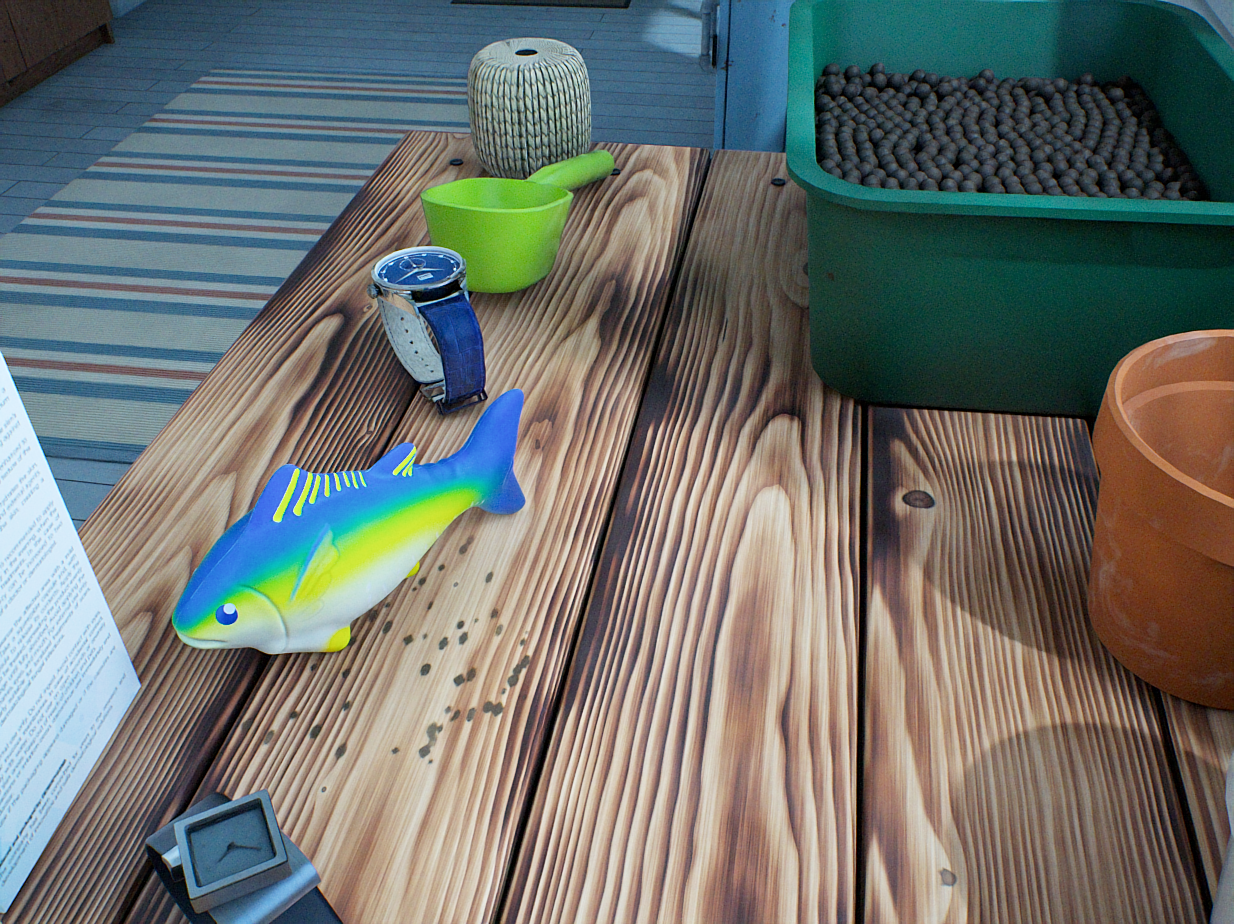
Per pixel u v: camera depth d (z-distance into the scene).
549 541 0.444
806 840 0.338
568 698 0.382
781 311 0.579
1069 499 0.458
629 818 0.345
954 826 0.340
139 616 0.415
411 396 0.528
